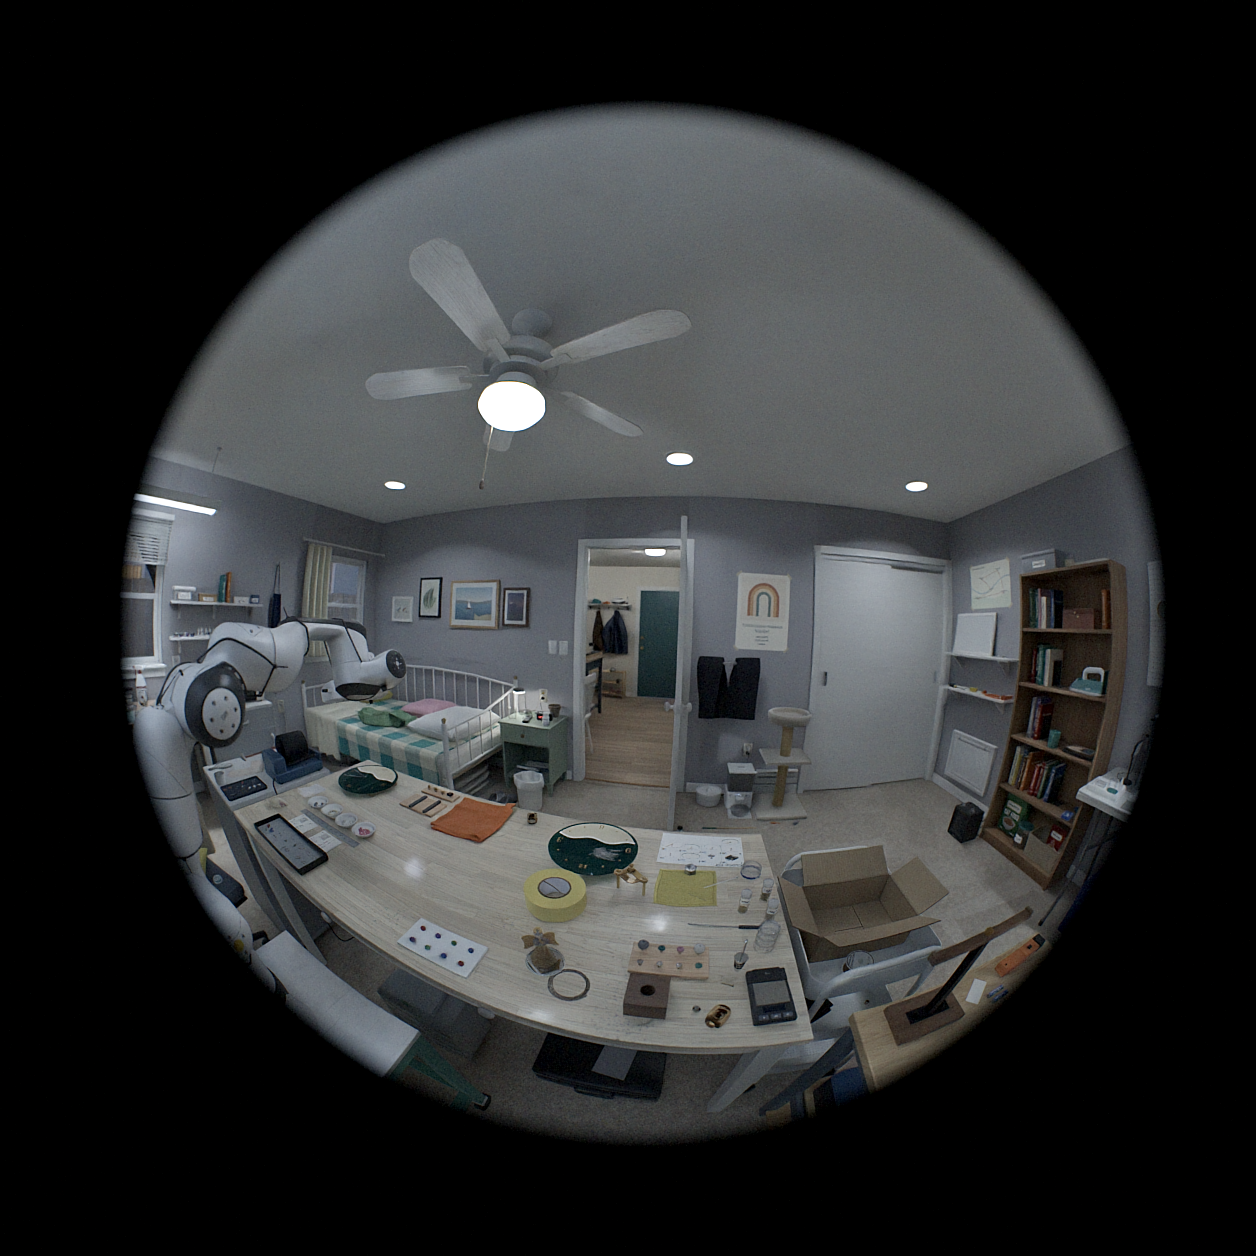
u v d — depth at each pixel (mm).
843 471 1885
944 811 1780
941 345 651
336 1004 188
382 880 526
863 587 2493
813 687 2529
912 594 2454
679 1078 415
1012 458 1074
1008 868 914
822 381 1091
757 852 819
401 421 1355
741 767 2435
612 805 2417
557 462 2087
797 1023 266
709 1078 405
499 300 736
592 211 441
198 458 783
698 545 2673
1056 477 977
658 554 4802
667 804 2461
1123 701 521
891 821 1861
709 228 489
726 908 603
